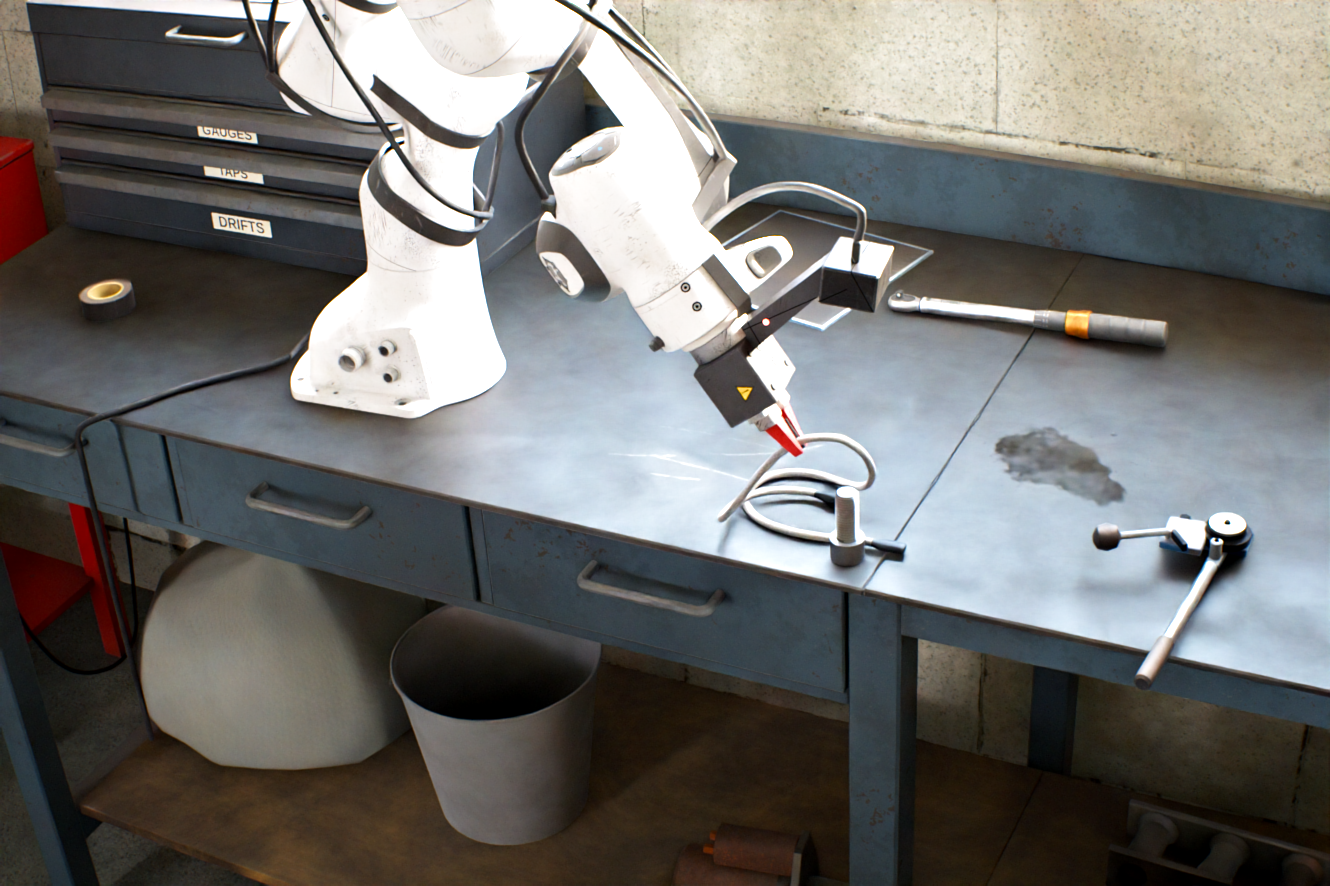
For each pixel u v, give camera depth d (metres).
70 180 2.361
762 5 2.270
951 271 2.161
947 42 2.186
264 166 2.193
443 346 1.948
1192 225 2.102
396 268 1.914
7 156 2.705
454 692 2.539
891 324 2.061
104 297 2.231
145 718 2.184
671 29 2.341
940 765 2.522
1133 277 2.125
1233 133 2.077
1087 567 1.659
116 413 1.994
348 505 1.930
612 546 1.795
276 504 1.932
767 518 1.758
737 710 2.650
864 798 1.806
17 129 2.948
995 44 2.160
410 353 1.944
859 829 1.829
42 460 2.131
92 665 3.161
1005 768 2.507
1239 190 2.070
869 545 1.701
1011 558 1.679
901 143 2.225
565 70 1.591
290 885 2.400
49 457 2.122
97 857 2.750
